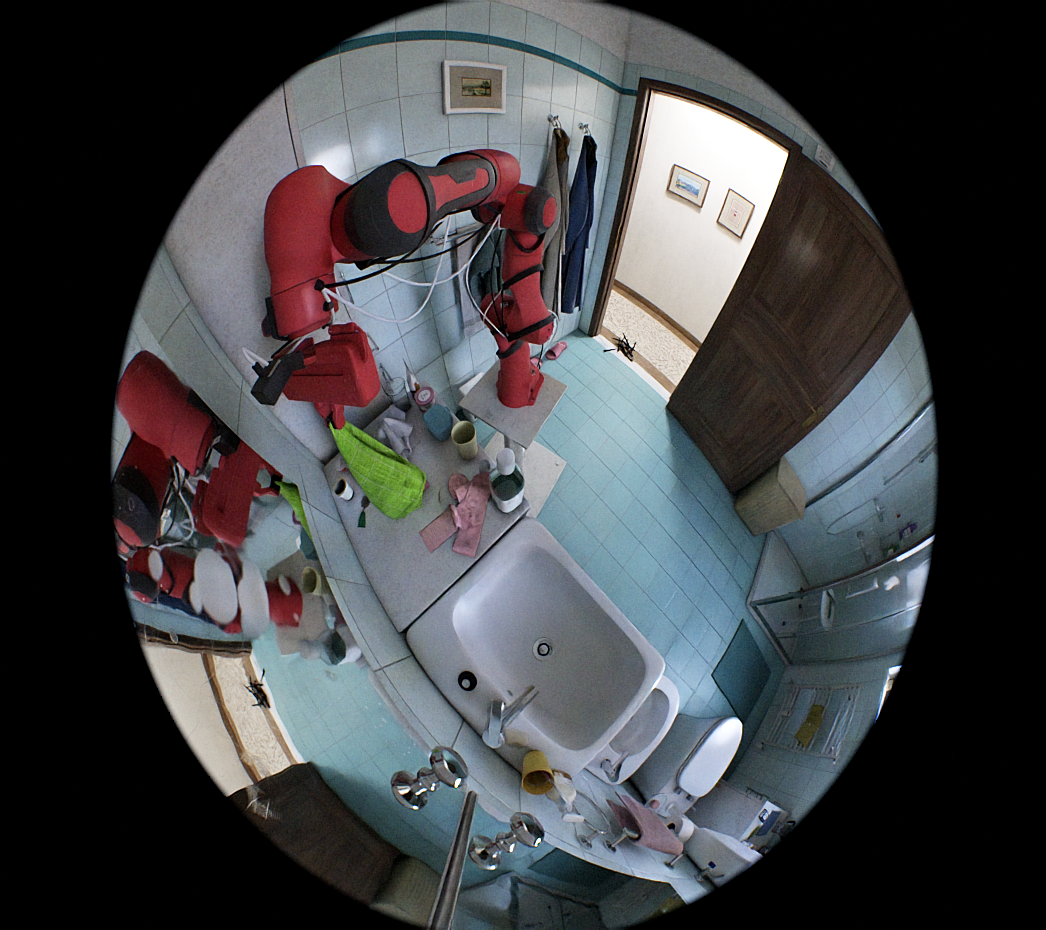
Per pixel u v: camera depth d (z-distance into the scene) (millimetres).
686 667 1137
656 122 920
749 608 1239
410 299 972
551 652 635
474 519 645
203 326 157
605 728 442
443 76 236
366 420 774
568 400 1909
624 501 1596
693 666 1134
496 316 690
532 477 1624
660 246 1995
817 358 635
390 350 1074
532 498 1568
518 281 579
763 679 982
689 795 475
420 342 1187
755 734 772
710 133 660
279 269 128
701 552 1455
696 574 1393
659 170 1347
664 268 2142
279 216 91
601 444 1763
